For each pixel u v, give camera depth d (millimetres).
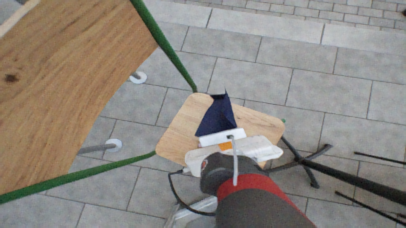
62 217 822
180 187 832
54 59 126
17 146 135
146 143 867
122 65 191
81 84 162
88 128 203
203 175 159
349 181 479
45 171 170
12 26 96
